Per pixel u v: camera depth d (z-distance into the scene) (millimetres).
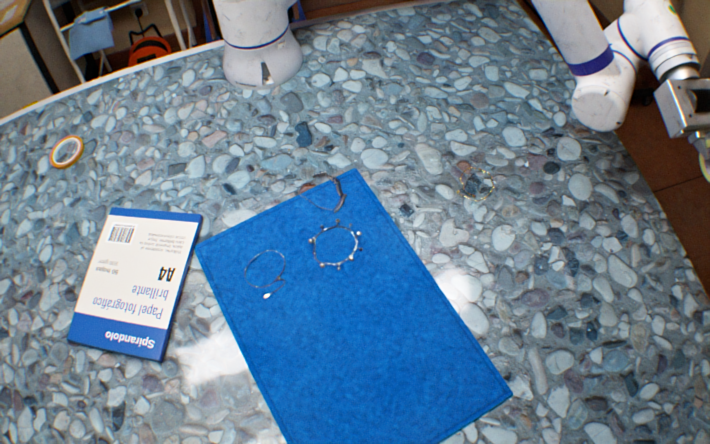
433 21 1295
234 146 1094
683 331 842
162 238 962
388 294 905
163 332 863
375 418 796
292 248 958
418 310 888
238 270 938
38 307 908
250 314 893
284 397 817
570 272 918
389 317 884
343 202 1006
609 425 768
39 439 766
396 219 987
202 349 866
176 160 1081
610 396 794
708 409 754
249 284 923
